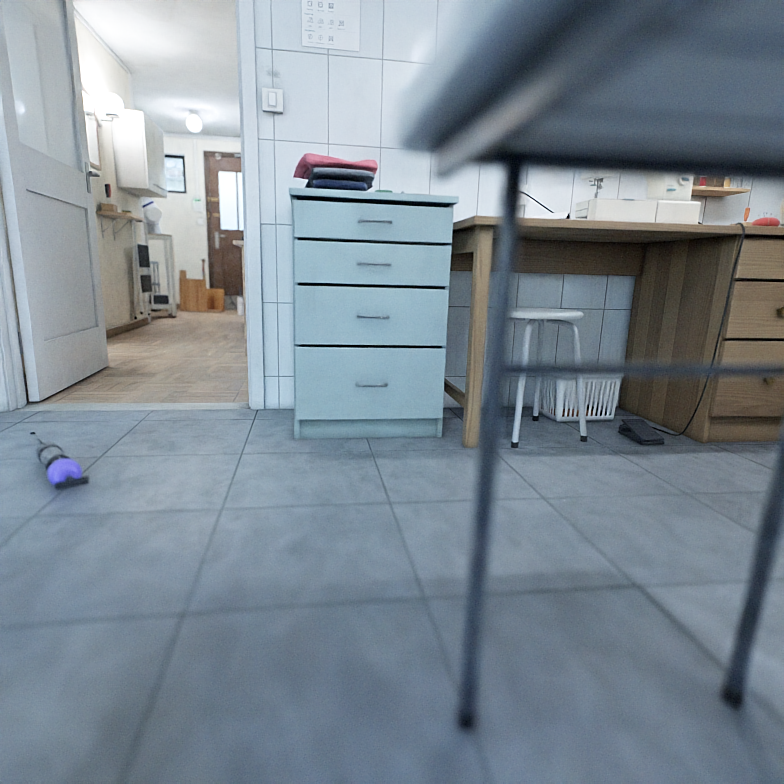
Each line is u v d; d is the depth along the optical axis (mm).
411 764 648
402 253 1765
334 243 1727
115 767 637
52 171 2423
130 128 4558
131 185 4650
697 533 1265
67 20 2648
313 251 1723
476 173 2192
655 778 644
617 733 703
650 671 815
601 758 666
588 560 1125
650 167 546
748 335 1878
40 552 1098
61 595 958
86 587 983
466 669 679
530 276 2318
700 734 708
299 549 1133
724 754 680
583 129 492
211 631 872
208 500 1360
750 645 732
